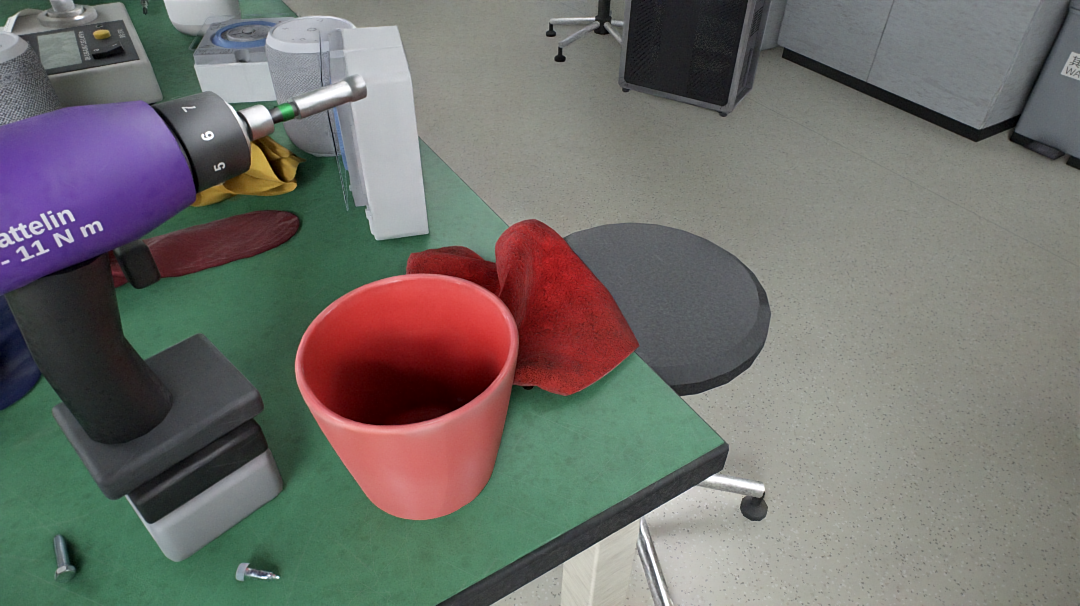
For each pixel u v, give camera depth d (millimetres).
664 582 1029
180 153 262
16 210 226
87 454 302
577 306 464
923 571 1131
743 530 1185
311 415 414
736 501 1229
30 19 798
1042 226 1918
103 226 247
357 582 335
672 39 2371
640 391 432
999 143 2298
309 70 588
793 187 2064
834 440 1336
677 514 1207
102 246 255
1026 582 1119
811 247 1828
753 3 2163
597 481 381
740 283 914
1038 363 1505
